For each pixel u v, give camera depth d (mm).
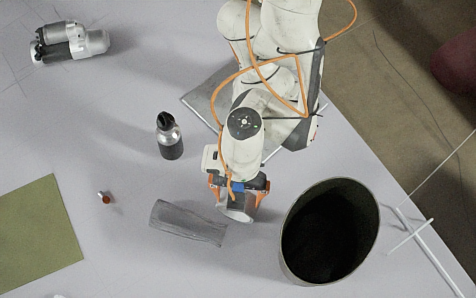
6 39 1586
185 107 1486
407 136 2479
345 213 1199
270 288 1275
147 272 1283
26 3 1654
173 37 1592
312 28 895
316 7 872
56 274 1271
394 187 1398
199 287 1272
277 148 1427
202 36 1596
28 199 1352
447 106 2562
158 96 1500
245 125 951
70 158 1410
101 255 1298
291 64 1141
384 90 2588
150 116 1471
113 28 1605
